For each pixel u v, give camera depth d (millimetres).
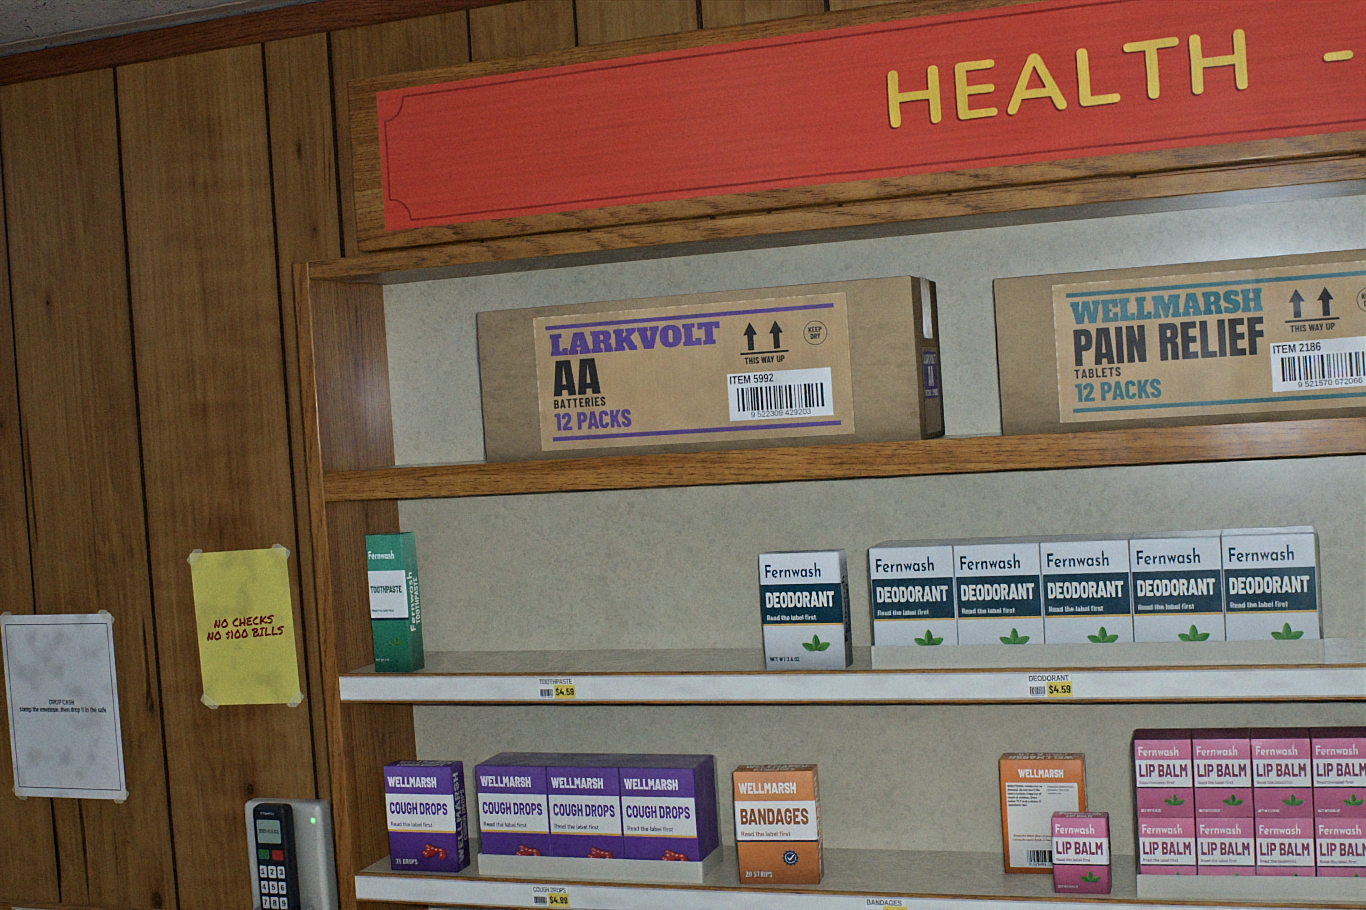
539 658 1842
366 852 1845
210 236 2033
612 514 1867
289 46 1984
